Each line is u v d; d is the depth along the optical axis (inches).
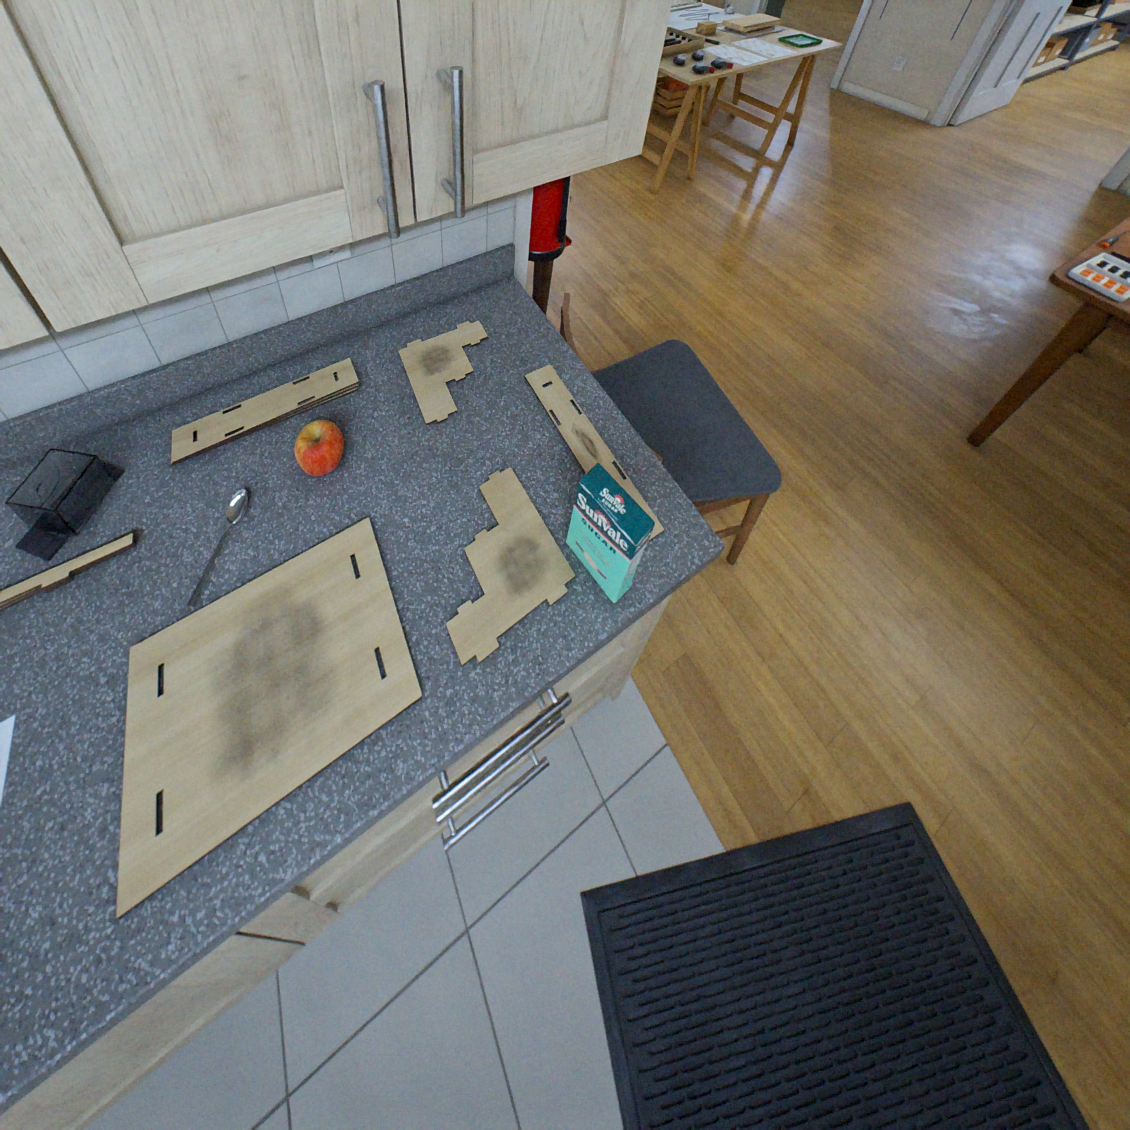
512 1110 32.26
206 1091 32.74
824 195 118.24
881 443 68.66
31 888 19.13
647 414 53.71
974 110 149.53
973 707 47.48
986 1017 34.64
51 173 14.67
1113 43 200.61
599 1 21.31
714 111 156.36
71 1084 24.29
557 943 37.19
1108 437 69.40
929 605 53.90
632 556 23.49
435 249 41.35
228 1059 33.61
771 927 37.67
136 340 32.74
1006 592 54.86
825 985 35.75
